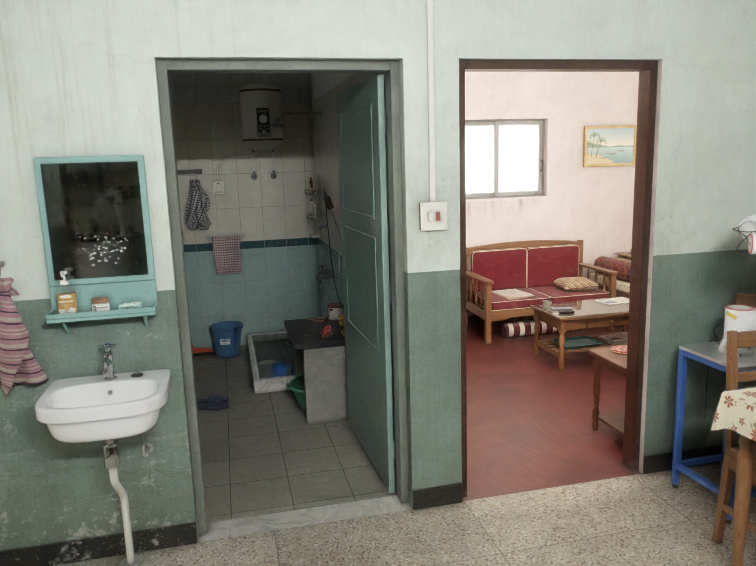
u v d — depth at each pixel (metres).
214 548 2.861
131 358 2.708
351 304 3.775
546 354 5.498
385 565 2.704
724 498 2.719
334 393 4.186
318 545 2.860
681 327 3.309
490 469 3.507
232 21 2.572
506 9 2.817
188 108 5.572
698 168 3.171
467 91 6.116
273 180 5.840
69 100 2.488
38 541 2.750
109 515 2.801
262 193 5.838
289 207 5.915
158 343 2.722
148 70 2.533
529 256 6.384
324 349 4.119
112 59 2.497
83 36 2.461
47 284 2.583
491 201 6.362
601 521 2.979
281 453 3.771
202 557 2.798
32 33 2.420
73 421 2.301
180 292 2.766
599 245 6.719
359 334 3.634
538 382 4.826
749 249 2.571
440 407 3.075
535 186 6.525
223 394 4.769
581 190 6.564
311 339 4.163
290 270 6.017
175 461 2.826
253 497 3.283
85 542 2.785
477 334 6.184
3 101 2.437
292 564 2.730
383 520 3.042
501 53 2.845
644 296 3.262
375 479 3.429
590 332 6.133
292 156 5.842
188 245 5.768
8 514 2.703
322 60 2.736
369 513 3.106
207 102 5.605
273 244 5.939
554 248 6.432
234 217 5.818
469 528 2.955
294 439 3.956
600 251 6.734
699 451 3.457
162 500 2.843
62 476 2.726
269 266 5.966
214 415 4.374
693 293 3.290
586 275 6.745
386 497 3.249
